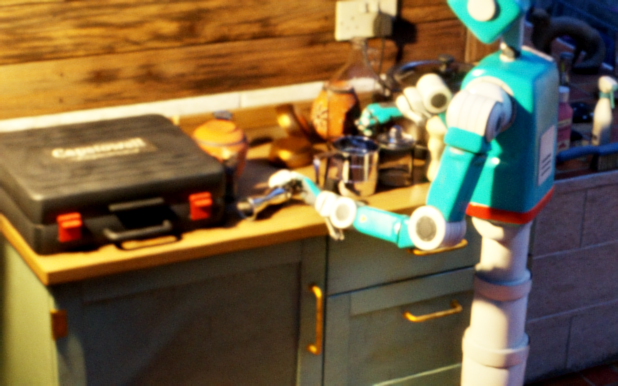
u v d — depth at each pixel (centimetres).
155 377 295.9
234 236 288.8
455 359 340.5
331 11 338.2
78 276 273.0
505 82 276.8
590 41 477.6
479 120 269.2
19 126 308.0
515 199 285.3
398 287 320.5
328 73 344.9
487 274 299.7
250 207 297.6
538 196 290.3
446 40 359.8
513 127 280.1
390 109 297.9
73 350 281.8
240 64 330.9
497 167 283.7
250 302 301.1
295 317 309.2
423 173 321.8
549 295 419.1
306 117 344.1
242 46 329.3
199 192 285.5
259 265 297.5
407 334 328.9
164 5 314.7
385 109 297.7
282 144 321.0
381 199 311.1
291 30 334.5
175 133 299.6
